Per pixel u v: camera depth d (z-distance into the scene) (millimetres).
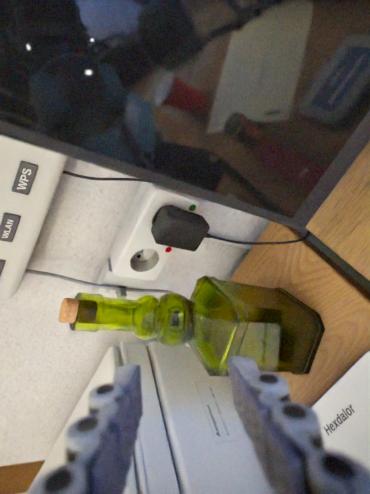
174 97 127
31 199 268
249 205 170
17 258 293
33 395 468
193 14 113
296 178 171
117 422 98
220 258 442
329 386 280
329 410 260
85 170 313
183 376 341
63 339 426
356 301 282
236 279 430
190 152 142
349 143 170
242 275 422
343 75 146
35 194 267
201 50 120
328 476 67
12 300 366
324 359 291
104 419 97
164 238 293
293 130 153
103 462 79
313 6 125
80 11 102
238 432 310
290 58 134
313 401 289
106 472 77
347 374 256
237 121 141
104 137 126
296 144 158
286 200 177
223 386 354
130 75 117
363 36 139
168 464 257
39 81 109
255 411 98
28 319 389
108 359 331
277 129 150
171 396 313
